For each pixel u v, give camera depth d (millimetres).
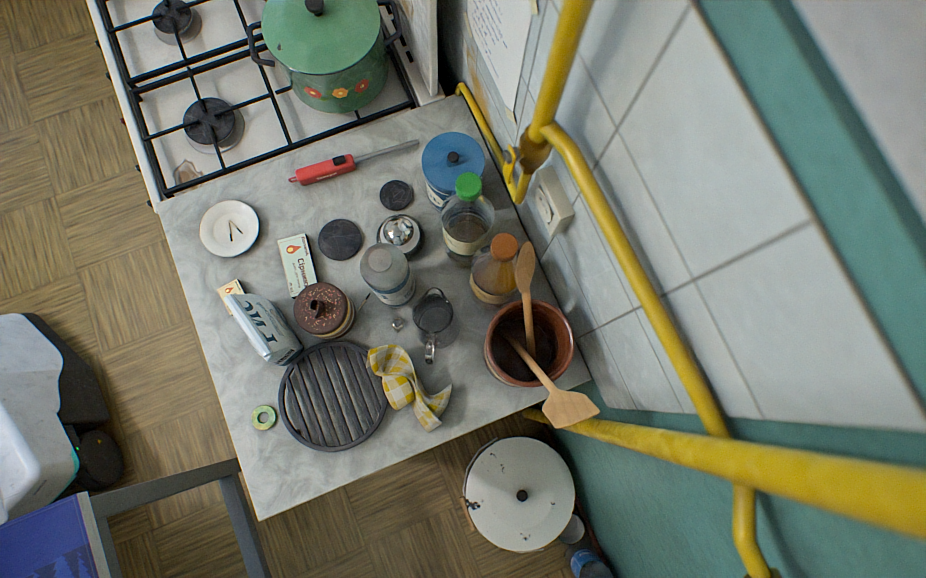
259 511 821
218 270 893
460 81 945
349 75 848
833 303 297
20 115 1856
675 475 677
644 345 594
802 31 253
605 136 485
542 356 863
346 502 1629
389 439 845
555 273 836
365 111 991
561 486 1378
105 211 1794
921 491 230
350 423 848
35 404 1396
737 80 302
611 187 515
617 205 518
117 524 1608
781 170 295
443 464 1655
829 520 389
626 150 457
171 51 1009
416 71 962
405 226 847
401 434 846
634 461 837
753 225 336
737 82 302
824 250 288
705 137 348
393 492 1637
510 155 567
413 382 814
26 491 1278
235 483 1429
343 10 827
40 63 1895
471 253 811
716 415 462
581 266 698
